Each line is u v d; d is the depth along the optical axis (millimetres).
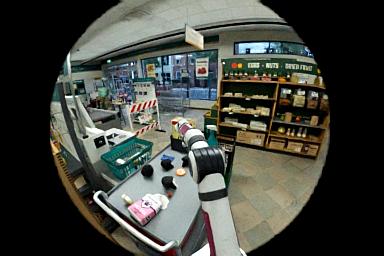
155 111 4088
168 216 588
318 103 1889
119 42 4863
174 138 1122
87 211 244
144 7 2417
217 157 236
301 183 1645
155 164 983
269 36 3839
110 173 1200
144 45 5820
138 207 577
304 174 1807
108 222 1127
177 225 545
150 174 838
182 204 654
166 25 3621
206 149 251
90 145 1028
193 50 5242
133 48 6193
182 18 3185
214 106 2870
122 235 1113
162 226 539
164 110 5828
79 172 858
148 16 2862
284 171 1944
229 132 3038
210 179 221
